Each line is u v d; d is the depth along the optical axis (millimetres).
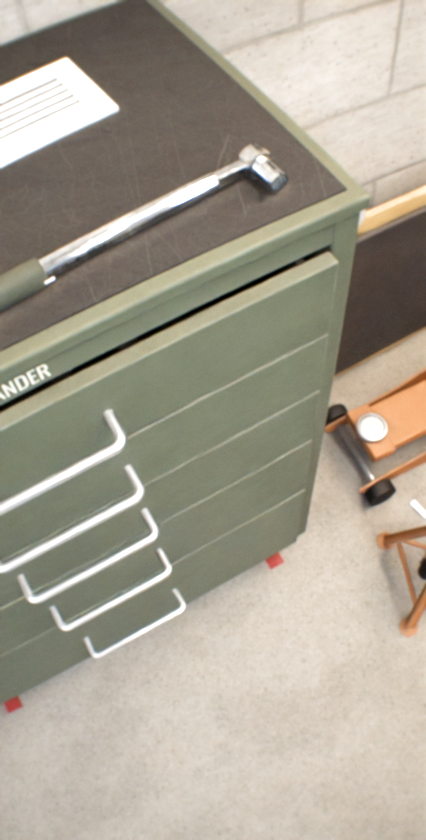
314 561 1391
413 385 1495
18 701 1210
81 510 719
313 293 621
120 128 623
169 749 1232
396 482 1461
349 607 1341
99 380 559
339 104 1117
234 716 1255
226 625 1340
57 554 773
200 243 546
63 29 722
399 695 1253
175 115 628
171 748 1233
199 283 546
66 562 802
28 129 627
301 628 1328
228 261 543
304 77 1031
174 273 537
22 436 563
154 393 617
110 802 1189
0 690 1065
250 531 1058
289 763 1208
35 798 1197
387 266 1389
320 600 1352
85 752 1235
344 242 611
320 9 936
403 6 1001
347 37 1004
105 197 579
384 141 1251
